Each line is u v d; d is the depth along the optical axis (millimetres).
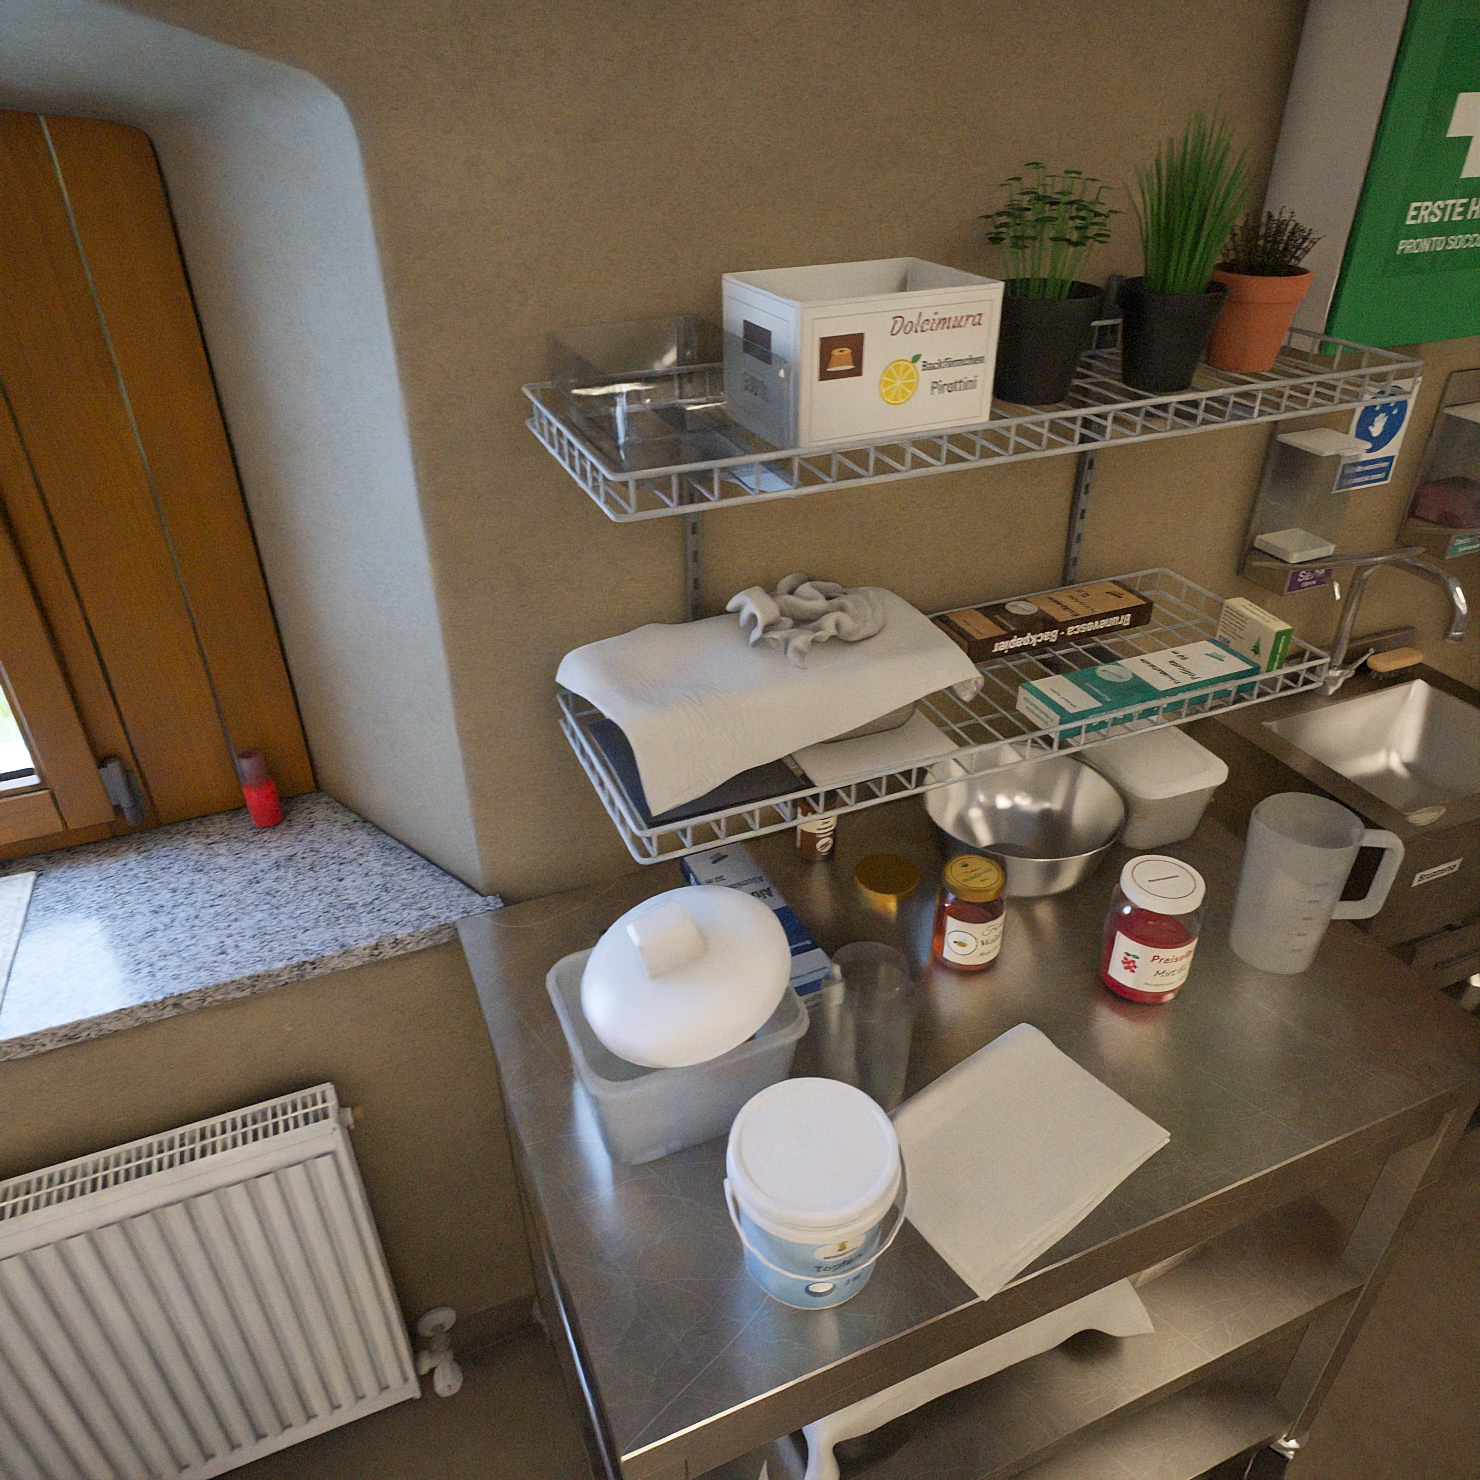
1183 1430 1459
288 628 1379
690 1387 836
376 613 1225
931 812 1352
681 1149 1016
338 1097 1399
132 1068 1258
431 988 1372
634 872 1409
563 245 1008
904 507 1297
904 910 1292
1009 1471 1147
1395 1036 1125
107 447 1216
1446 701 1713
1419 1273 1864
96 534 1254
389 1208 1533
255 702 1423
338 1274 1415
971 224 1155
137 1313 1324
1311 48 1190
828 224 1096
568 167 978
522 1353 1759
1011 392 1078
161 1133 1275
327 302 1037
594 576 1183
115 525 1258
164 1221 1270
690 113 996
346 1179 1340
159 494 1260
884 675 1087
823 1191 826
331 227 986
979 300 947
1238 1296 1285
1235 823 1661
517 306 1018
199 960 1243
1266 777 1585
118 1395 1366
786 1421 903
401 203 941
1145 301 1068
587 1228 949
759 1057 1107
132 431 1219
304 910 1314
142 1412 1397
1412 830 1416
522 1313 1766
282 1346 1453
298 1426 1533
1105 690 1207
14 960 1245
